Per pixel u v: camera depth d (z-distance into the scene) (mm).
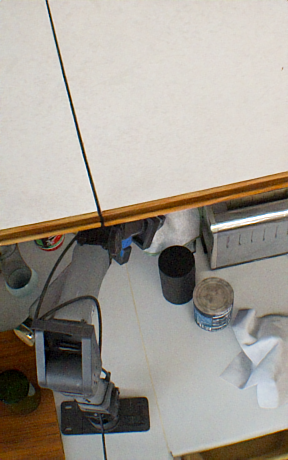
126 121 775
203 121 814
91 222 943
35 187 833
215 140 854
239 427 1130
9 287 1300
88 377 816
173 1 643
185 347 1249
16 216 876
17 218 881
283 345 1170
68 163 811
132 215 951
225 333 1269
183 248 1245
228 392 1181
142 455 1092
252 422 1137
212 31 691
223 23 686
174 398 1173
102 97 729
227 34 701
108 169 843
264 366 1137
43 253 1399
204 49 711
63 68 703
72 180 842
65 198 872
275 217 1245
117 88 724
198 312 1215
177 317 1295
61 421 1125
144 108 764
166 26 668
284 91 808
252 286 1344
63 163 808
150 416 1147
